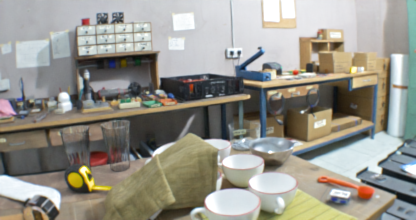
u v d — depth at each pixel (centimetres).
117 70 259.7
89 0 240.3
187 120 296.8
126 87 265.2
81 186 67.9
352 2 397.8
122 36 231.8
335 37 357.5
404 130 321.3
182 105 209.1
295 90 256.1
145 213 53.3
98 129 187.8
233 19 307.9
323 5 368.3
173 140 292.3
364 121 342.4
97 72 251.5
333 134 303.9
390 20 350.1
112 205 55.1
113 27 227.6
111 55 229.6
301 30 353.6
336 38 358.6
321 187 67.1
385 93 352.4
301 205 59.8
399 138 323.0
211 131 310.9
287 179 62.6
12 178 70.4
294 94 256.1
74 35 238.3
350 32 400.3
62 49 234.7
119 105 201.4
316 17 363.9
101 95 224.6
